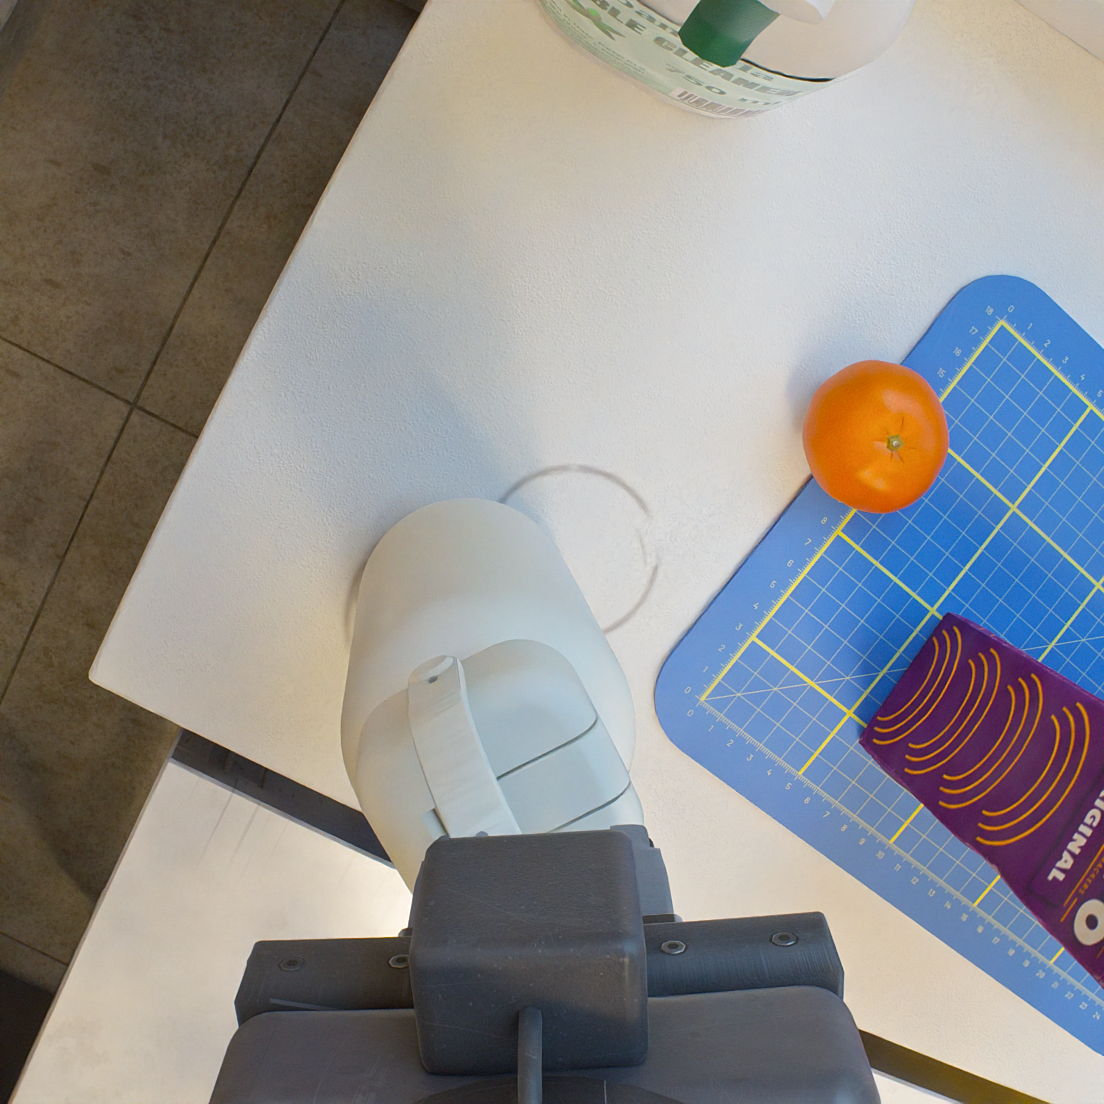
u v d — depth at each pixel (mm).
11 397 1375
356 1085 190
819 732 538
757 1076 187
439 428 505
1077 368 519
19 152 1326
